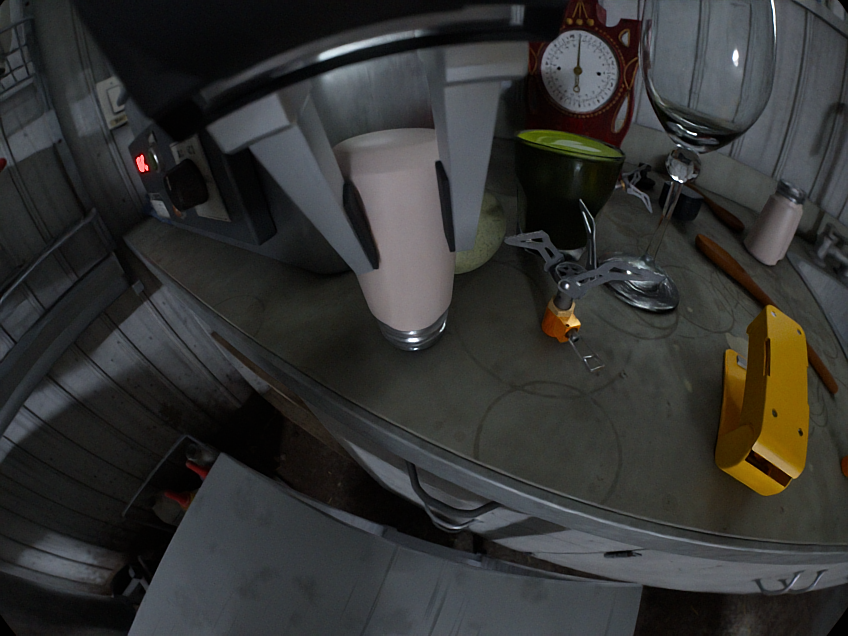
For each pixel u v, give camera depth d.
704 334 0.146
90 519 0.368
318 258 0.206
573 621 0.089
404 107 0.198
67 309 0.323
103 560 0.366
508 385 0.141
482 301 0.187
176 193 0.156
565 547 0.304
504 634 0.091
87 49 0.177
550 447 0.115
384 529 0.584
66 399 0.359
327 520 0.148
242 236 0.198
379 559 0.131
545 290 0.190
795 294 0.159
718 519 0.068
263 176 0.171
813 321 0.128
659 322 0.160
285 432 1.022
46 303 0.301
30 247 0.240
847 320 0.151
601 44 0.250
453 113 0.053
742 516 0.063
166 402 0.666
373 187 0.085
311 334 0.177
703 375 0.125
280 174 0.058
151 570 0.438
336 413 0.157
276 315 0.192
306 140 0.052
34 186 0.212
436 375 0.150
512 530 0.347
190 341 0.720
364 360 0.160
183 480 0.738
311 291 0.208
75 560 0.263
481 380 0.145
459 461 0.117
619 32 0.217
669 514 0.079
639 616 0.409
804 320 0.132
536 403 0.132
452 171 0.068
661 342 0.148
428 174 0.085
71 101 0.213
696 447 0.097
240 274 0.236
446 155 0.067
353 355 0.163
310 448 0.975
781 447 0.054
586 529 0.104
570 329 0.144
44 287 0.291
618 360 0.144
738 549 0.053
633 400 0.124
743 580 0.153
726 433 0.094
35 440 0.257
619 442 0.110
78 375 0.396
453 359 0.156
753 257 0.211
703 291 0.177
